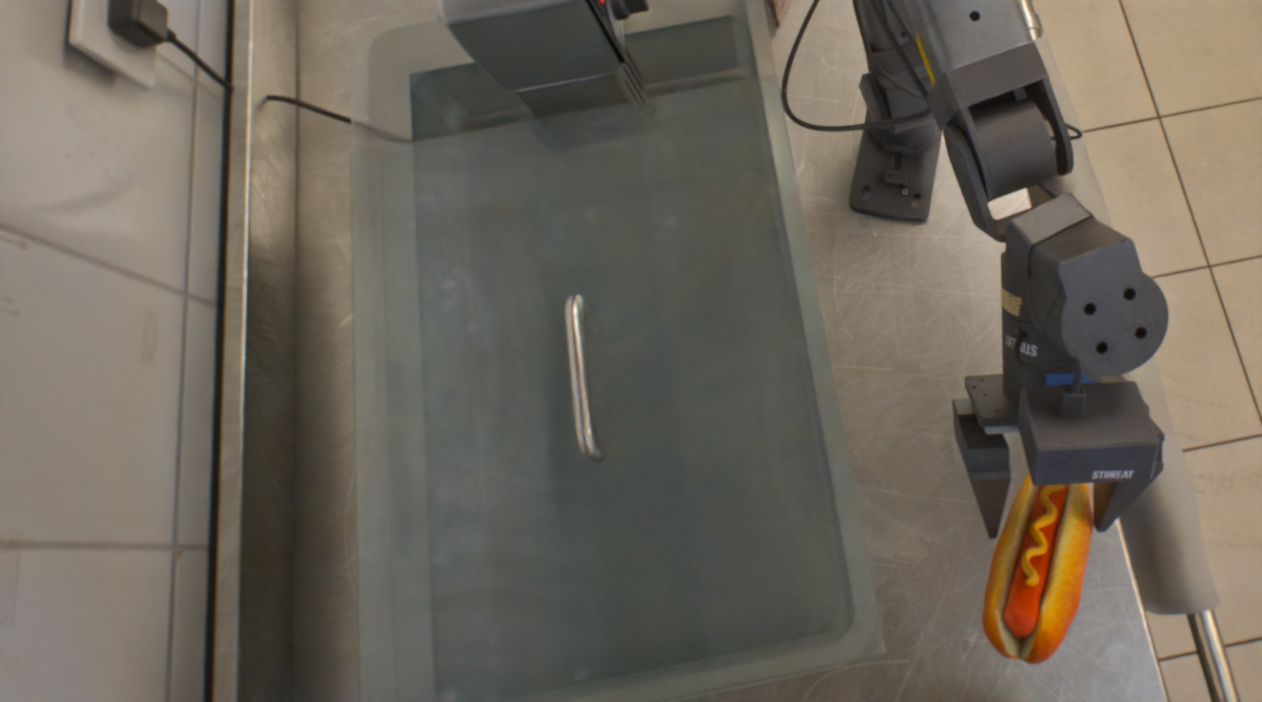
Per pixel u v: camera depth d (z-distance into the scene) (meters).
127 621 0.712
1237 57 1.988
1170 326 1.802
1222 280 1.829
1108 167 1.914
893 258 0.935
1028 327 0.616
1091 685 0.804
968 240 0.939
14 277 0.672
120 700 0.692
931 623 0.824
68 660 0.655
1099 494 0.675
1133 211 1.882
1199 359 1.780
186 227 0.863
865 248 0.940
